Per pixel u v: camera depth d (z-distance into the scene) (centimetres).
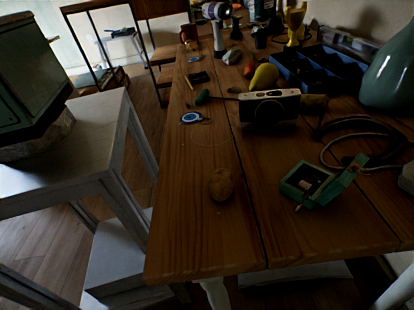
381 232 27.0
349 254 26.8
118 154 47.9
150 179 151.2
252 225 30.5
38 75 44.6
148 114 225.9
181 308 89.9
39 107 42.2
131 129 76.8
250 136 46.0
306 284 89.2
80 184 40.3
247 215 31.8
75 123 55.9
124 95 66.9
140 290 83.4
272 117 42.1
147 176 154.0
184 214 33.7
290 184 34.6
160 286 83.3
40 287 64.0
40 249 122.5
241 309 86.4
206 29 131.7
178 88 71.8
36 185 39.2
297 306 84.2
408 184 29.9
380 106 44.0
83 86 248.5
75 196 41.7
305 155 39.2
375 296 82.7
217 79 72.7
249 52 88.4
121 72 285.1
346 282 87.5
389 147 35.6
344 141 40.3
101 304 81.9
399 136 37.1
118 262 82.5
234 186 36.3
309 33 90.9
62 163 43.1
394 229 27.1
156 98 253.4
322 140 41.5
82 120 56.6
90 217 100.8
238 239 29.3
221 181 31.2
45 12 326.5
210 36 121.6
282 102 41.1
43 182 39.5
